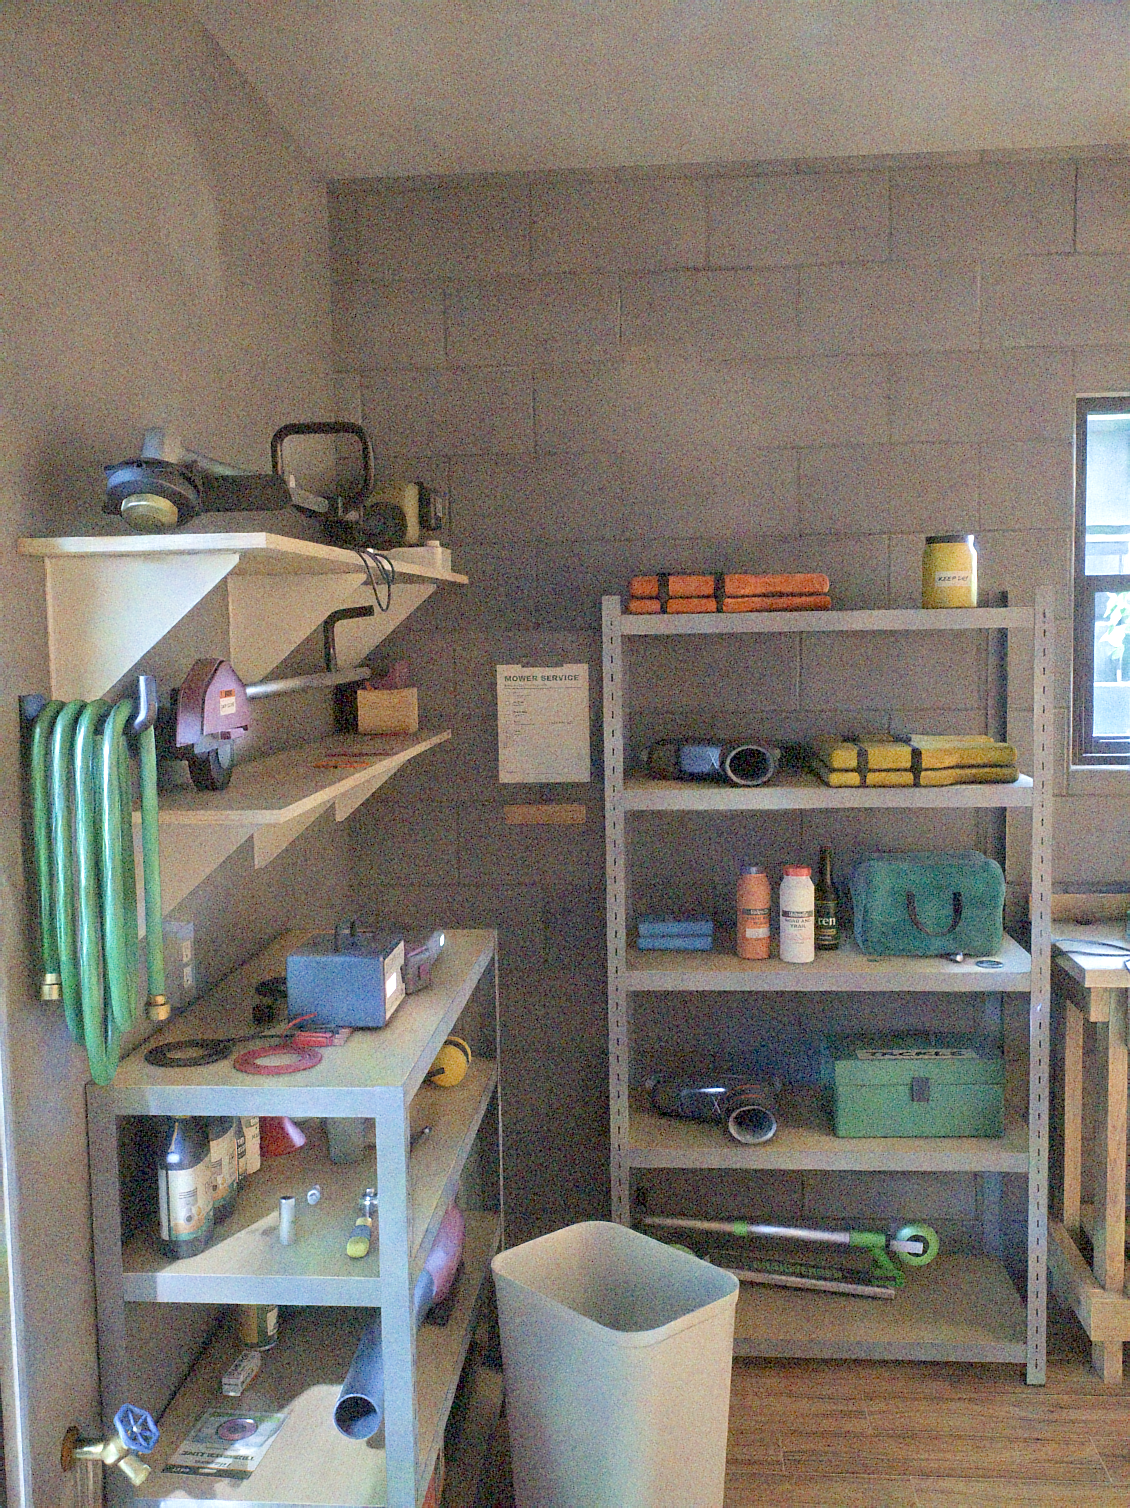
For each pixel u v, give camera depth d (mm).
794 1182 3492
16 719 1763
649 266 3328
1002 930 3117
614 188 3319
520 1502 2524
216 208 2554
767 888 3110
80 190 1971
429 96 2856
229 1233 2093
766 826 3420
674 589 2962
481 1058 2916
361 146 3146
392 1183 1925
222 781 2234
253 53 2627
